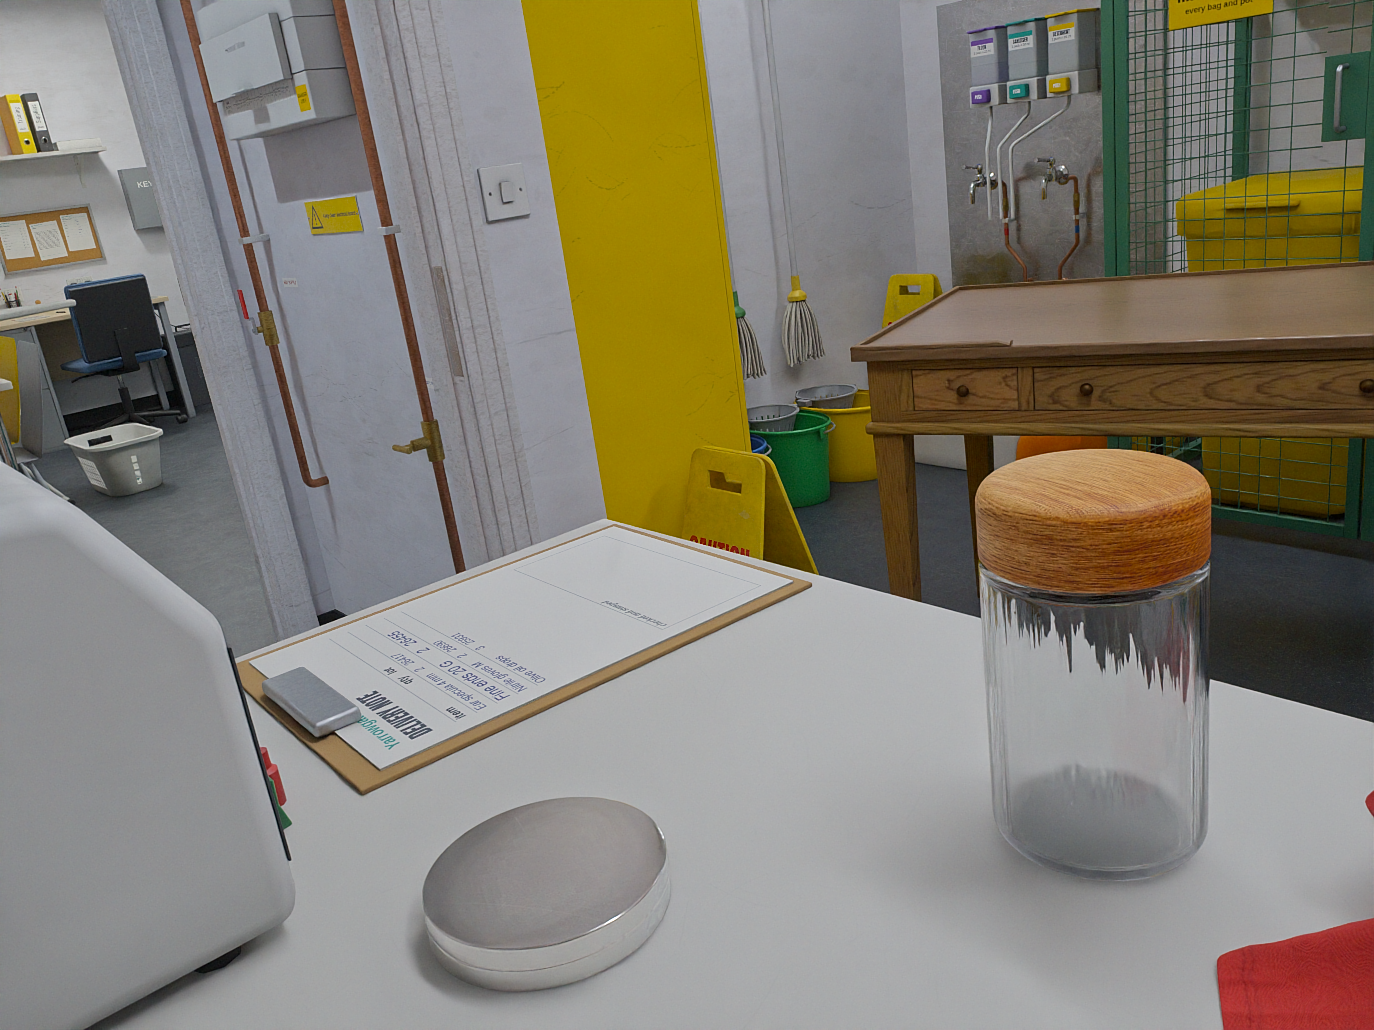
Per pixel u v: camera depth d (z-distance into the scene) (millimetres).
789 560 2274
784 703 606
